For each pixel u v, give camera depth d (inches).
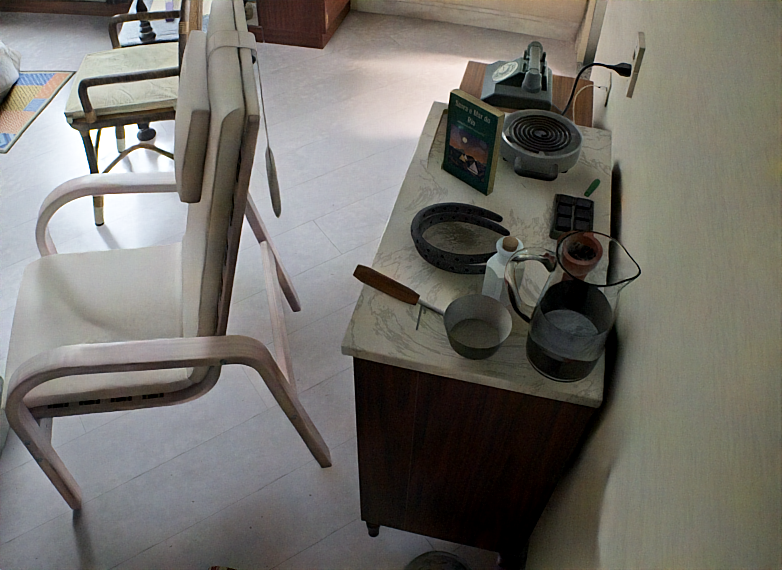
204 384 58.70
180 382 58.28
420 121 112.99
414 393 42.41
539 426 41.69
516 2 132.03
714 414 21.34
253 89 41.99
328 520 66.08
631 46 56.42
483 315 40.73
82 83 77.22
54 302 62.06
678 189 32.22
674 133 35.00
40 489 66.89
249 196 70.35
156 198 98.92
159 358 50.86
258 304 85.17
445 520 56.12
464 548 64.25
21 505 65.48
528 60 72.74
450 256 42.61
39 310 61.21
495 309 40.05
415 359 38.98
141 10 91.97
